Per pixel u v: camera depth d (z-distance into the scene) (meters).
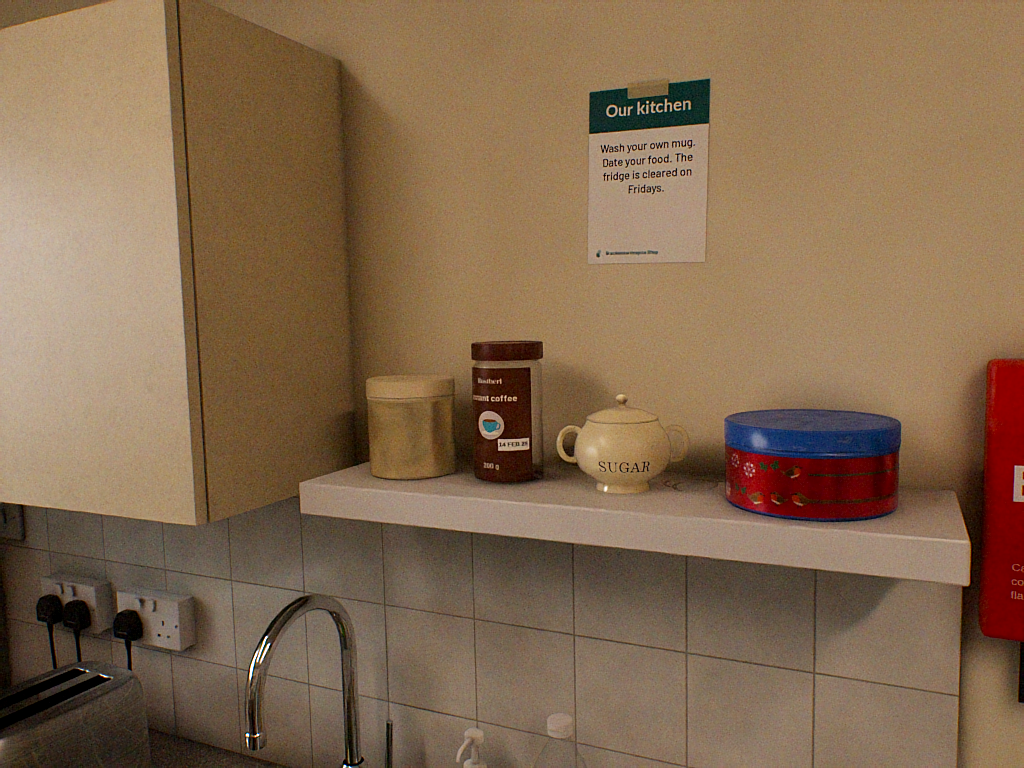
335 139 1.151
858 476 0.758
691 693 1.020
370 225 1.164
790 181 0.920
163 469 0.951
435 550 1.161
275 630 1.016
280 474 1.063
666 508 0.827
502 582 1.120
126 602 1.399
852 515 0.761
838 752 0.951
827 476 0.758
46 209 0.993
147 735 1.254
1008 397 0.815
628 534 0.821
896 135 0.870
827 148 0.900
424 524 0.924
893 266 0.884
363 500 0.957
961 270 0.857
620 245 1.010
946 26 0.841
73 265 0.983
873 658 0.924
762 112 0.925
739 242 0.950
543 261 1.056
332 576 1.245
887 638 0.916
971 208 0.847
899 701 0.917
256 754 1.350
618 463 0.873
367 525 1.208
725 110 0.942
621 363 1.025
